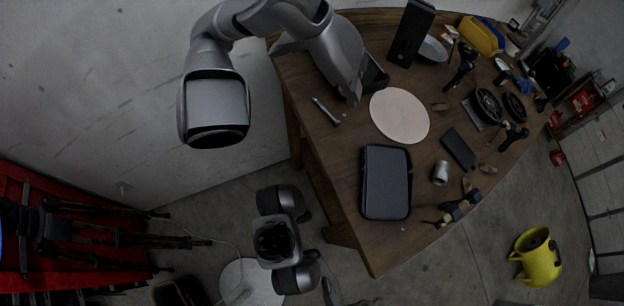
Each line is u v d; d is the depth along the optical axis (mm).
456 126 441
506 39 632
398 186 359
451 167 395
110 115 426
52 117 266
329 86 460
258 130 914
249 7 182
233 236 1126
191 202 1186
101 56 278
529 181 1356
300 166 1269
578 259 905
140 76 400
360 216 349
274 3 166
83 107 335
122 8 231
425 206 359
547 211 1215
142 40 325
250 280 986
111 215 589
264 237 397
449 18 628
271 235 404
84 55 242
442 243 1146
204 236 1107
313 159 1096
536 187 1330
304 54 502
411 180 354
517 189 1317
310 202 1240
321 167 402
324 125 418
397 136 413
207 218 1155
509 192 1304
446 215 255
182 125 165
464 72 423
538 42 1279
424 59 509
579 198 1269
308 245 1135
